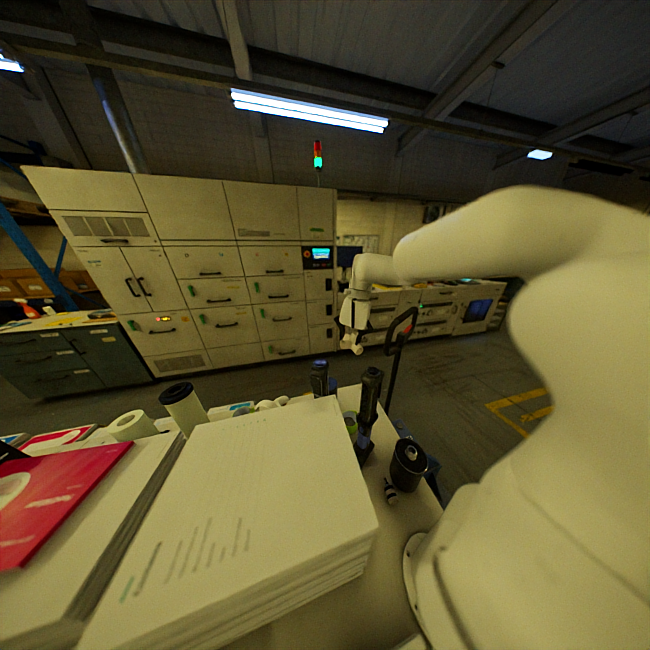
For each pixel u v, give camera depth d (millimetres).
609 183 4282
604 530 94
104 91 1244
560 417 110
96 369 1679
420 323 2551
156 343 1716
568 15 1570
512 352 2454
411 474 372
